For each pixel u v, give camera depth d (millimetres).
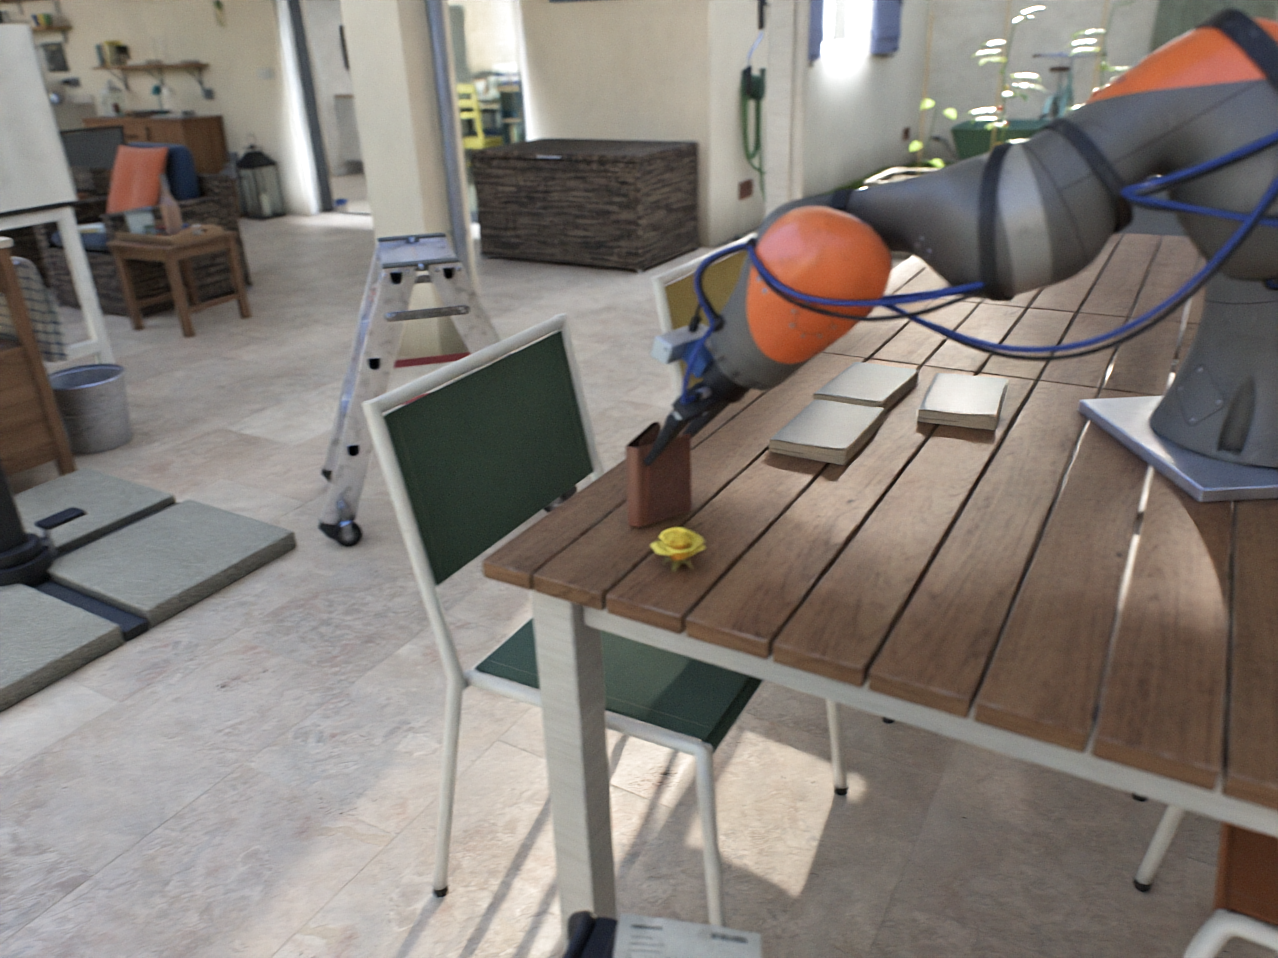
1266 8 7645
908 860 1625
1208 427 1234
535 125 6666
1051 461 1284
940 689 851
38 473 3271
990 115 9709
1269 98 787
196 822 1761
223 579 2517
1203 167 797
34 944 1530
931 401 1448
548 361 1602
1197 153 822
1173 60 818
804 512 1173
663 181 5719
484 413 1462
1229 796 752
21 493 2990
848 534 1118
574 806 1242
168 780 1865
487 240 6191
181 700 2095
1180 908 1518
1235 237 806
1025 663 881
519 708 2029
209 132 8134
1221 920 981
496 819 1742
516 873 1627
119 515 2823
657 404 3677
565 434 1644
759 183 6839
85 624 2286
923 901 1547
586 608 1118
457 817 1750
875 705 961
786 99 4517
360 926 1540
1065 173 834
